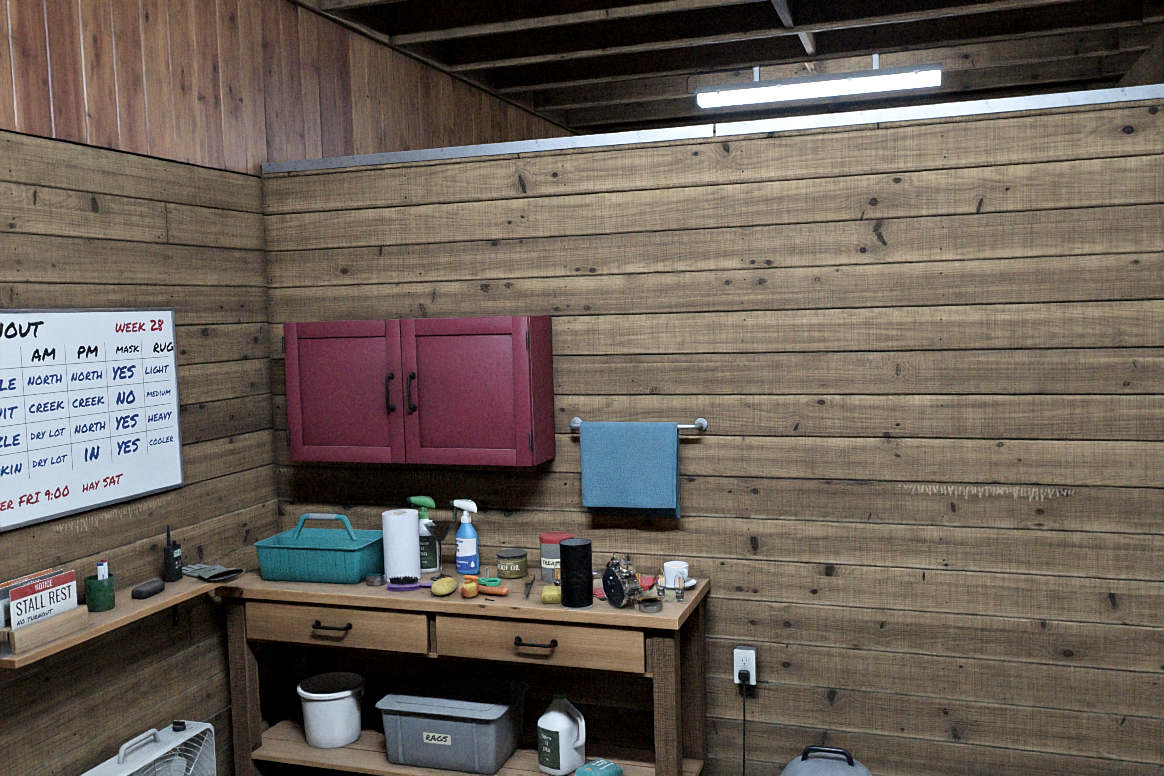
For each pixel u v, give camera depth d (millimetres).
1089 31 4993
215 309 3690
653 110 6924
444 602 3297
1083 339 3068
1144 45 5403
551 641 3201
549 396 3578
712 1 4338
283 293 3952
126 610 3020
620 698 3631
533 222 3597
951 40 5172
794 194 3303
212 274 3674
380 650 3427
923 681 3291
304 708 3669
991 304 3151
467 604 3271
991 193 3116
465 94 5677
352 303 3857
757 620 3450
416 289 3767
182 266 3528
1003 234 3115
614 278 3521
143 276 3353
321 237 3876
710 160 3383
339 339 3631
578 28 5161
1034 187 3076
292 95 4139
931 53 5774
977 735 3251
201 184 3622
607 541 3601
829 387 3315
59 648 2738
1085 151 3027
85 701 3119
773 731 3461
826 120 3249
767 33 4866
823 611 3376
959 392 3189
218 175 3708
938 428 3217
